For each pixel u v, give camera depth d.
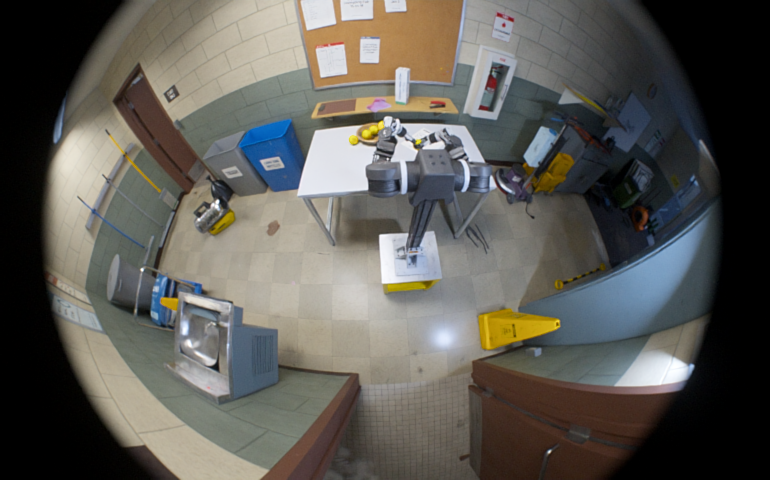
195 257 1.668
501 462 0.377
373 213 1.890
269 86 1.208
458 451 0.776
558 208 1.883
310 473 0.205
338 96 1.419
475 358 1.219
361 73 1.238
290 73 1.152
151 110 1.023
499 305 1.415
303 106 1.457
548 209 1.877
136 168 1.066
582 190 1.865
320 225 1.394
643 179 1.448
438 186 0.535
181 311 0.569
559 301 0.897
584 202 1.934
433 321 1.398
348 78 1.268
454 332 1.343
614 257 1.461
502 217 1.836
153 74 0.529
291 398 0.623
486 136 1.811
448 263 1.628
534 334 0.790
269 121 1.524
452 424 0.940
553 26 0.567
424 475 0.657
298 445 0.278
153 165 1.444
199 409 0.247
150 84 0.586
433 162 0.505
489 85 1.224
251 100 1.276
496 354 1.186
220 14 0.478
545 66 0.946
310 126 1.663
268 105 1.370
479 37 0.902
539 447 0.237
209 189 2.199
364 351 1.300
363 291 1.535
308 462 0.231
